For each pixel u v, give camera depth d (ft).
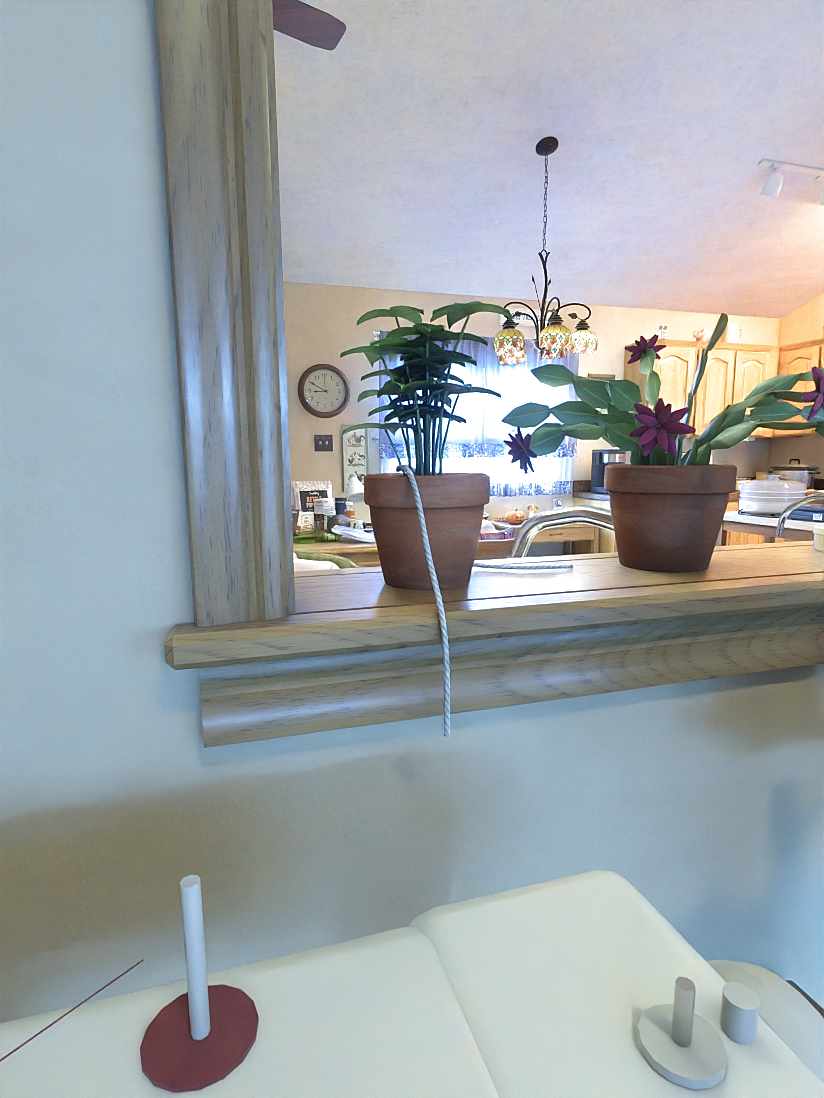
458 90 9.727
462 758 1.498
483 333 15.700
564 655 1.489
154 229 1.135
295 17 7.325
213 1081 0.563
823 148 11.741
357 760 1.417
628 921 0.756
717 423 1.626
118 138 1.097
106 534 1.189
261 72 1.121
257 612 1.260
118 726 1.250
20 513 1.141
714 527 1.725
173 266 1.109
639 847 1.708
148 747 1.274
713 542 1.754
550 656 1.479
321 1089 0.558
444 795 1.499
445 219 12.624
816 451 17.463
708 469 1.645
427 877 1.520
